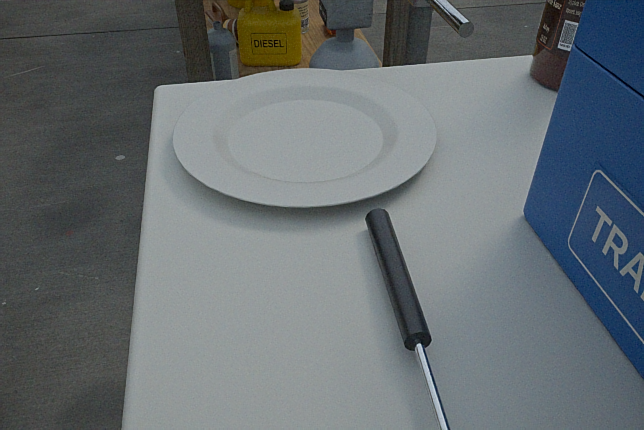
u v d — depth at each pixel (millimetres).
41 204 1635
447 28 2718
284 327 331
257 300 348
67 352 1228
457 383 302
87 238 1520
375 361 313
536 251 383
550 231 373
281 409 289
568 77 333
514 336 327
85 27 2708
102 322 1294
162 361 312
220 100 521
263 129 502
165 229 400
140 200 1651
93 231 1542
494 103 548
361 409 290
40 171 1765
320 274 365
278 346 321
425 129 480
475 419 286
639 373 305
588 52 312
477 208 420
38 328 1280
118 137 1925
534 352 318
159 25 2732
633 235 293
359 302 347
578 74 323
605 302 324
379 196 431
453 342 323
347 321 335
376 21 2786
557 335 328
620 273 307
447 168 461
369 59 738
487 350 319
